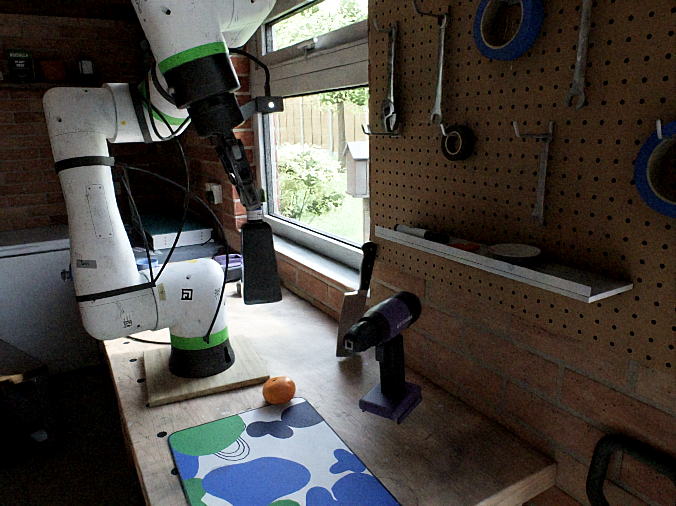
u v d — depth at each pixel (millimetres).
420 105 969
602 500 727
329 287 1478
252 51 2012
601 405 746
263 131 2088
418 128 985
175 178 3118
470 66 843
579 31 664
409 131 1010
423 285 1083
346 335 780
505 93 788
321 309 1545
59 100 945
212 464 840
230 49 770
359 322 811
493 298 875
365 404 891
